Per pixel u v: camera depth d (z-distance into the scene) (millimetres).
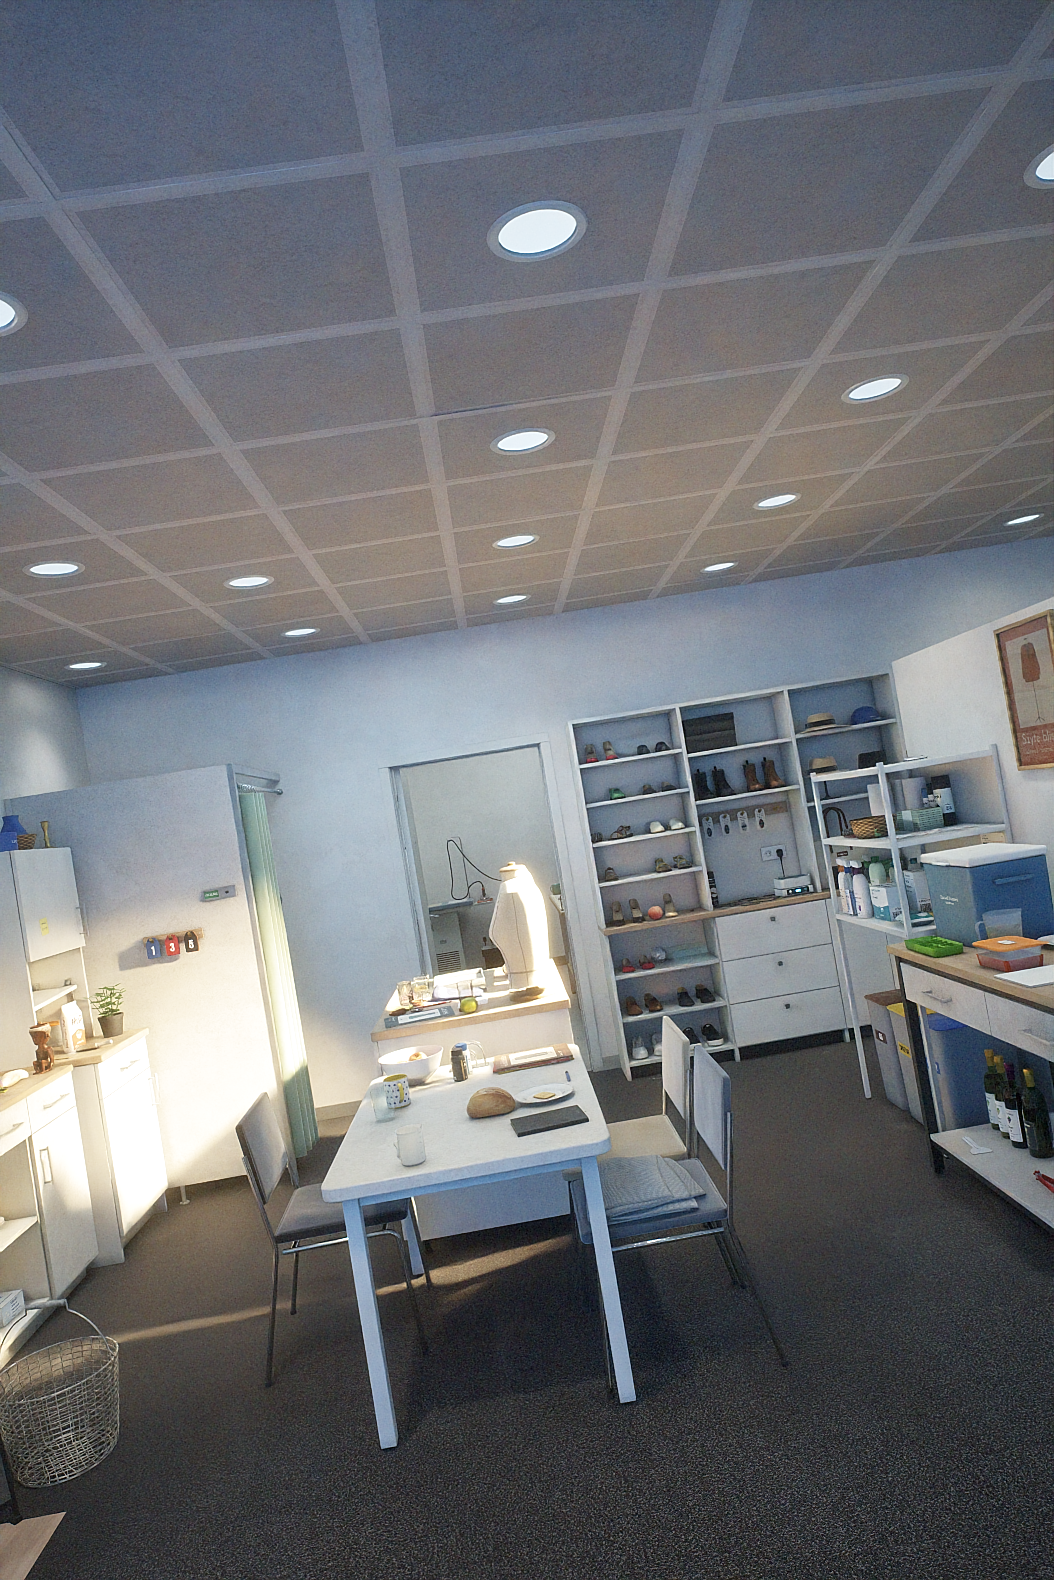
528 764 11008
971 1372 2691
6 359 2340
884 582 6524
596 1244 2799
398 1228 4333
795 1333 3017
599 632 6444
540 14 1589
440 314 2457
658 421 3405
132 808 5165
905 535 5815
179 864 5166
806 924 6061
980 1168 3579
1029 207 2416
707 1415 2693
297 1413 3029
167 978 5146
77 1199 4279
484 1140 2928
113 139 1705
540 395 3040
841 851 6267
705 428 3545
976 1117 4166
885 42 1778
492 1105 3129
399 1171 2779
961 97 1964
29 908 4556
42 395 2537
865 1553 2136
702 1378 2865
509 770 10999
